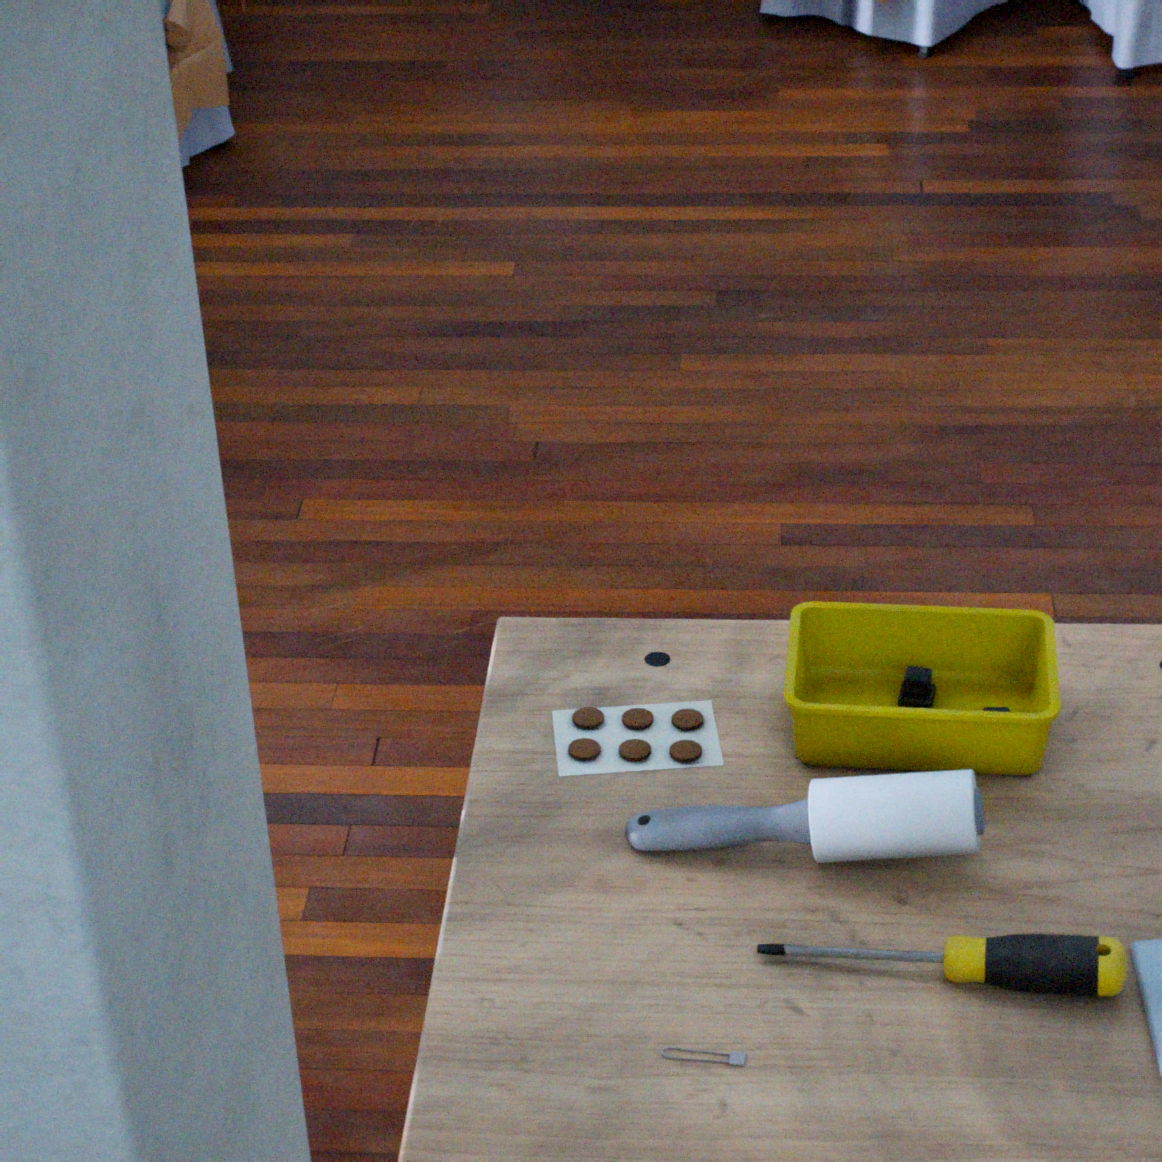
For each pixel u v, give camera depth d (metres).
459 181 4.643
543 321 4.114
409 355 4.023
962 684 1.663
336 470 3.701
